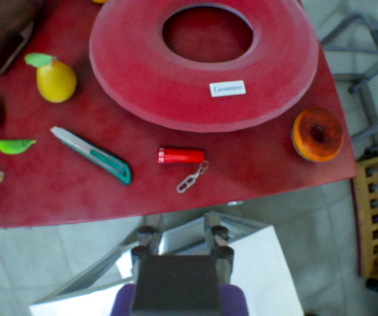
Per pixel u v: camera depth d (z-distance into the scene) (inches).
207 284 3.55
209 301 3.22
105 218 14.70
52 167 15.04
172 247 41.27
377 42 20.70
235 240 16.30
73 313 14.65
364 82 48.02
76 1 17.27
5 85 15.84
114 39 13.70
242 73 13.66
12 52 16.34
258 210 48.73
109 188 15.00
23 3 13.21
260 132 15.97
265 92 13.58
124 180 14.62
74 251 45.83
